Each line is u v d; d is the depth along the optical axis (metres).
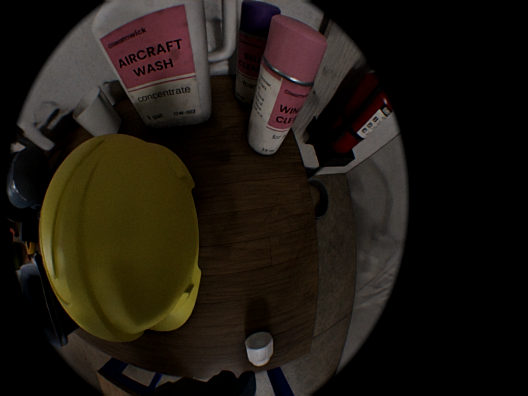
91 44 0.136
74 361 0.720
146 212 0.096
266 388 0.664
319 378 0.538
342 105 0.274
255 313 0.184
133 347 0.176
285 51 0.075
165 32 0.093
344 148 0.328
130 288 0.079
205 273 0.206
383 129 0.332
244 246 0.210
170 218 0.116
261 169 0.233
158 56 0.122
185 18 0.080
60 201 0.064
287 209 0.216
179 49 0.118
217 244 0.214
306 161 0.768
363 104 0.162
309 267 0.190
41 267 0.095
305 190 0.219
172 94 0.187
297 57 0.073
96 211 0.073
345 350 0.558
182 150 0.252
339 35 0.091
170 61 0.133
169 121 0.247
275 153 0.238
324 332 0.765
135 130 0.275
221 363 0.163
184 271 0.134
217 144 0.249
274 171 0.231
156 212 0.103
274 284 0.192
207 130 0.257
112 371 0.153
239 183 0.231
